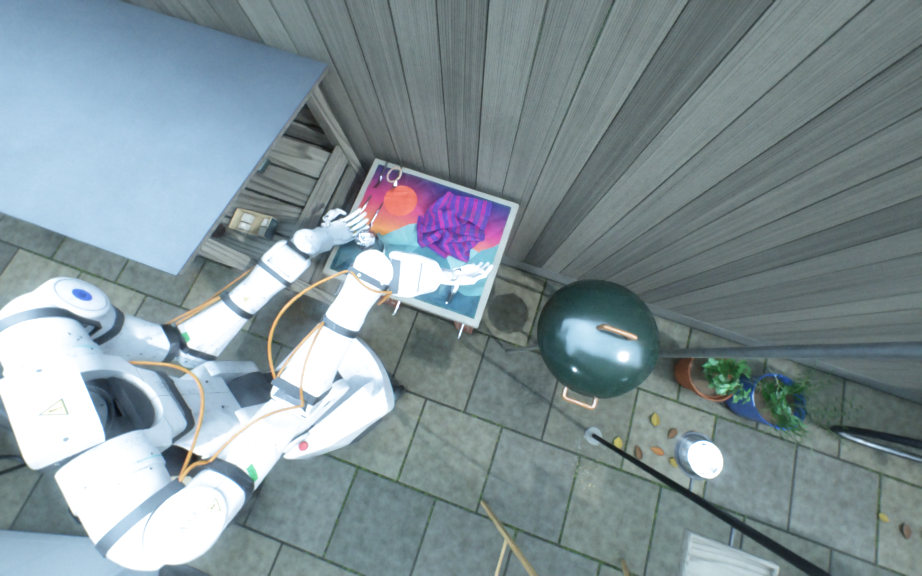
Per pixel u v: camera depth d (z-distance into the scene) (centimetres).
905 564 171.2
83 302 59.5
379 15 70.9
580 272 175.9
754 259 109.8
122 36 88.3
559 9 57.9
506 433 183.9
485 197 124.0
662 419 186.4
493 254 118.8
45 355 50.4
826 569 170.4
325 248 98.6
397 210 122.3
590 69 66.3
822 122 60.8
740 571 85.8
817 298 119.7
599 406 187.6
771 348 113.9
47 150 74.8
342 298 68.5
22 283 200.7
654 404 188.2
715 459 105.8
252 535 171.5
